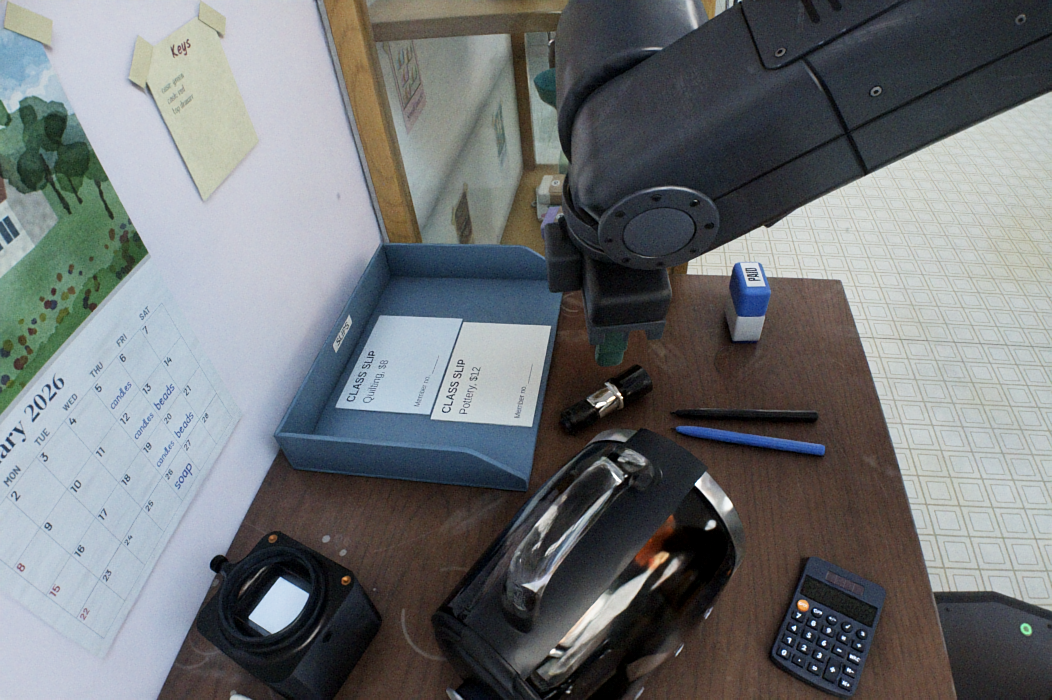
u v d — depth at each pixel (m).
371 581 0.499
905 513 0.492
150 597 0.442
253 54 0.532
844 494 0.512
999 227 1.961
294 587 0.438
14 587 0.322
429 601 0.482
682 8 0.246
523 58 1.544
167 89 0.427
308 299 0.660
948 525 1.233
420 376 0.655
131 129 0.402
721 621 0.448
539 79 1.219
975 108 0.177
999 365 1.530
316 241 0.670
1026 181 2.159
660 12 0.241
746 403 0.594
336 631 0.413
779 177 0.207
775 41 0.184
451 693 0.345
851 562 0.468
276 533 0.455
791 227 2.055
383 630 0.468
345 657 0.433
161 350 0.443
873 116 0.183
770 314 0.681
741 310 0.619
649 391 0.598
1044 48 0.156
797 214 2.107
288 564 0.435
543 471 0.560
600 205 0.223
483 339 0.688
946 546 1.201
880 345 1.626
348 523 0.540
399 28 0.658
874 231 1.999
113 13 0.373
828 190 0.213
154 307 0.433
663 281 0.345
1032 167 2.230
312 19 0.625
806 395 0.594
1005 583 1.125
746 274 0.617
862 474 0.524
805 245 1.976
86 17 0.352
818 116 0.185
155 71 0.413
